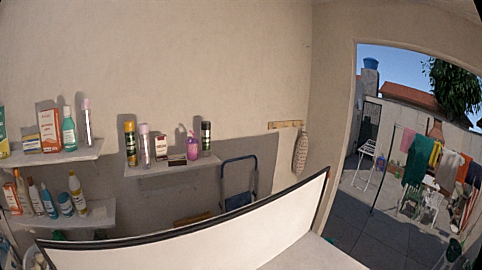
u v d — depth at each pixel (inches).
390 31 33.32
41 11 10.01
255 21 46.57
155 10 30.62
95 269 13.85
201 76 41.81
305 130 73.36
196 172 47.03
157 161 36.81
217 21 40.18
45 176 20.01
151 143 38.14
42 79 16.56
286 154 68.97
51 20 13.78
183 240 22.37
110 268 15.55
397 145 166.06
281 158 67.59
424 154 52.28
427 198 68.93
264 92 54.76
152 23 31.26
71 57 21.22
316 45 62.79
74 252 11.63
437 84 140.22
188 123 42.76
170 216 45.06
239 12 42.90
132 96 33.08
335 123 60.01
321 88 64.08
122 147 33.88
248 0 43.33
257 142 57.86
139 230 39.76
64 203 20.33
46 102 18.67
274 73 55.47
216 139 48.57
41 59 14.95
